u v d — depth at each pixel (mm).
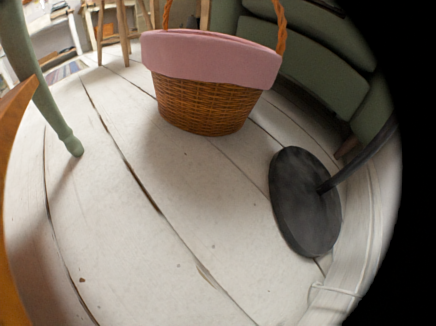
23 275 118
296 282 113
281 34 104
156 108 358
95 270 154
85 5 691
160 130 308
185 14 840
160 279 152
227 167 250
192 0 712
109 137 303
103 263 162
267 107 381
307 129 330
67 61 1220
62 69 896
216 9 276
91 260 163
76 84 544
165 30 246
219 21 311
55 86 605
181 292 140
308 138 304
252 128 314
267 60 125
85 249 172
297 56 204
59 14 614
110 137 307
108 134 313
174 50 148
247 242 173
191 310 122
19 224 178
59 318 88
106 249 175
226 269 154
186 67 162
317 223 145
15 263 126
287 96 467
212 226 193
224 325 100
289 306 89
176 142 286
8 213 186
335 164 245
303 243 137
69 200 217
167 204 215
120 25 421
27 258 142
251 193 219
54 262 151
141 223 199
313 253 121
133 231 192
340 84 127
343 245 100
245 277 143
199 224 196
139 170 251
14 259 130
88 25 956
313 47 139
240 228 187
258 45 207
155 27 773
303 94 539
